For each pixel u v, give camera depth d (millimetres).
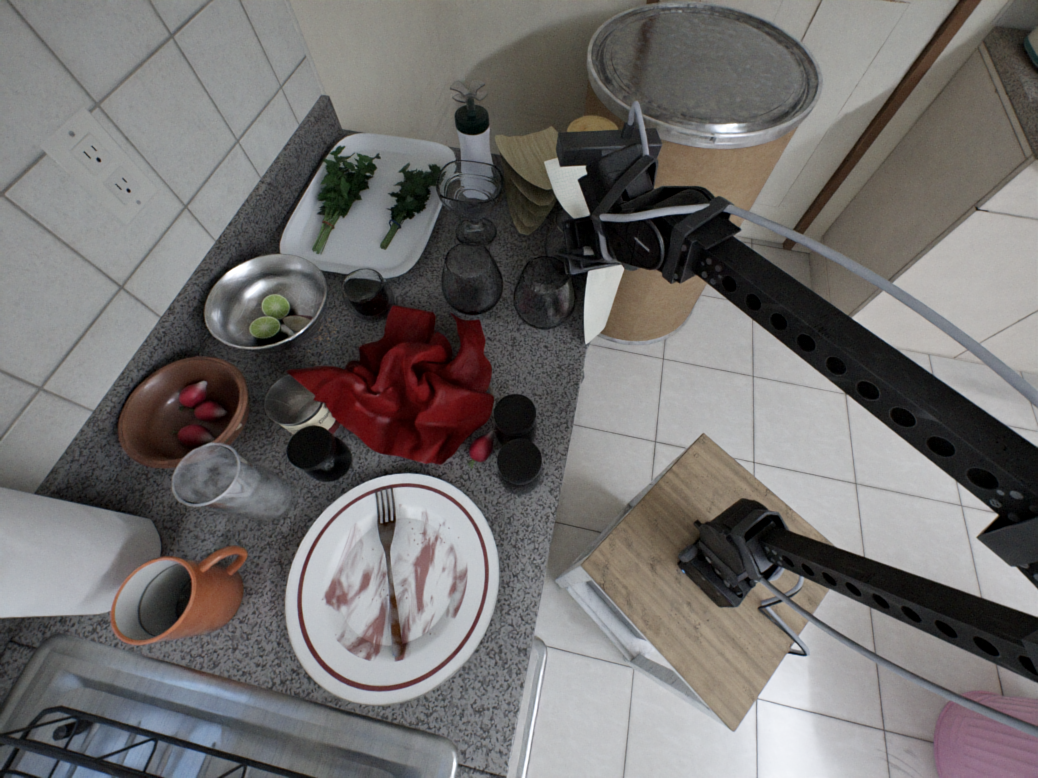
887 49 1332
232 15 661
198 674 507
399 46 1153
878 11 1256
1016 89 1109
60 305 517
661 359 1754
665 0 1342
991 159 1141
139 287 604
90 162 515
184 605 535
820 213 1835
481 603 531
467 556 558
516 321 737
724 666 675
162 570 498
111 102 528
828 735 1226
